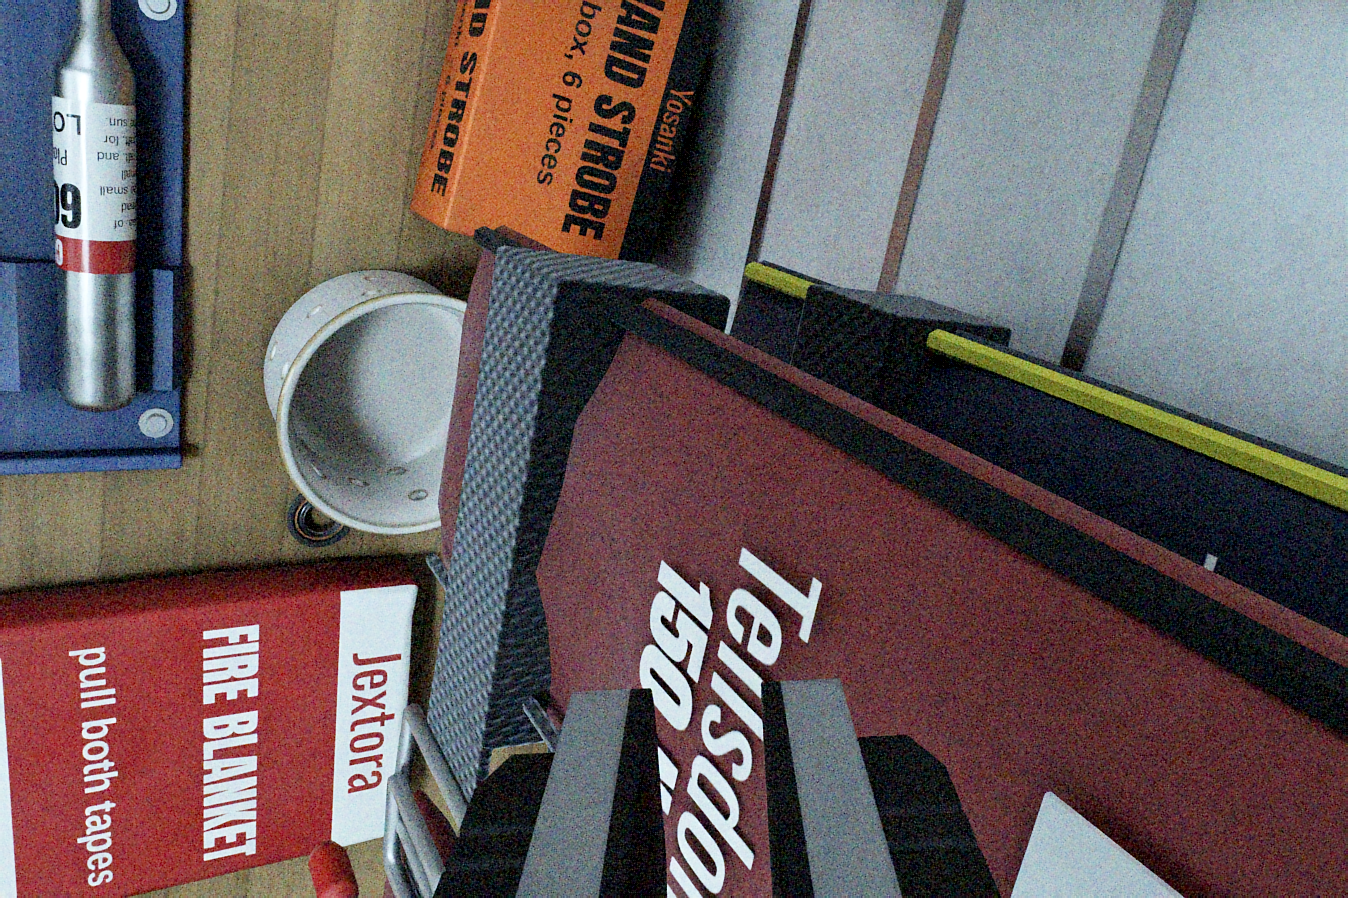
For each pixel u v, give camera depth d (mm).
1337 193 279
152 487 514
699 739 193
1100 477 248
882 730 154
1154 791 118
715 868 189
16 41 426
